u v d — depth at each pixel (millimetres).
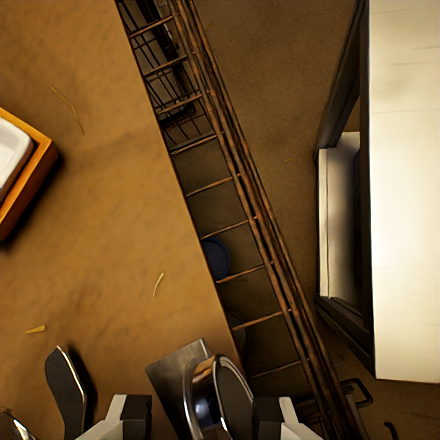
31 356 320
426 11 404
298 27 1132
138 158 323
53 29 349
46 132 340
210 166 1117
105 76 336
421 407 979
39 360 319
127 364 306
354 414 440
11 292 329
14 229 335
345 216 911
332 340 1028
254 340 1043
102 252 320
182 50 1185
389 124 398
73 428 284
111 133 329
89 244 322
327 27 1118
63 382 289
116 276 316
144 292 310
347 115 743
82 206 327
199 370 162
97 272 319
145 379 303
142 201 319
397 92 400
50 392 314
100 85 336
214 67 394
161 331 305
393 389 993
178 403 203
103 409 306
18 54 352
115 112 331
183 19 345
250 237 1076
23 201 315
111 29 339
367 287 411
